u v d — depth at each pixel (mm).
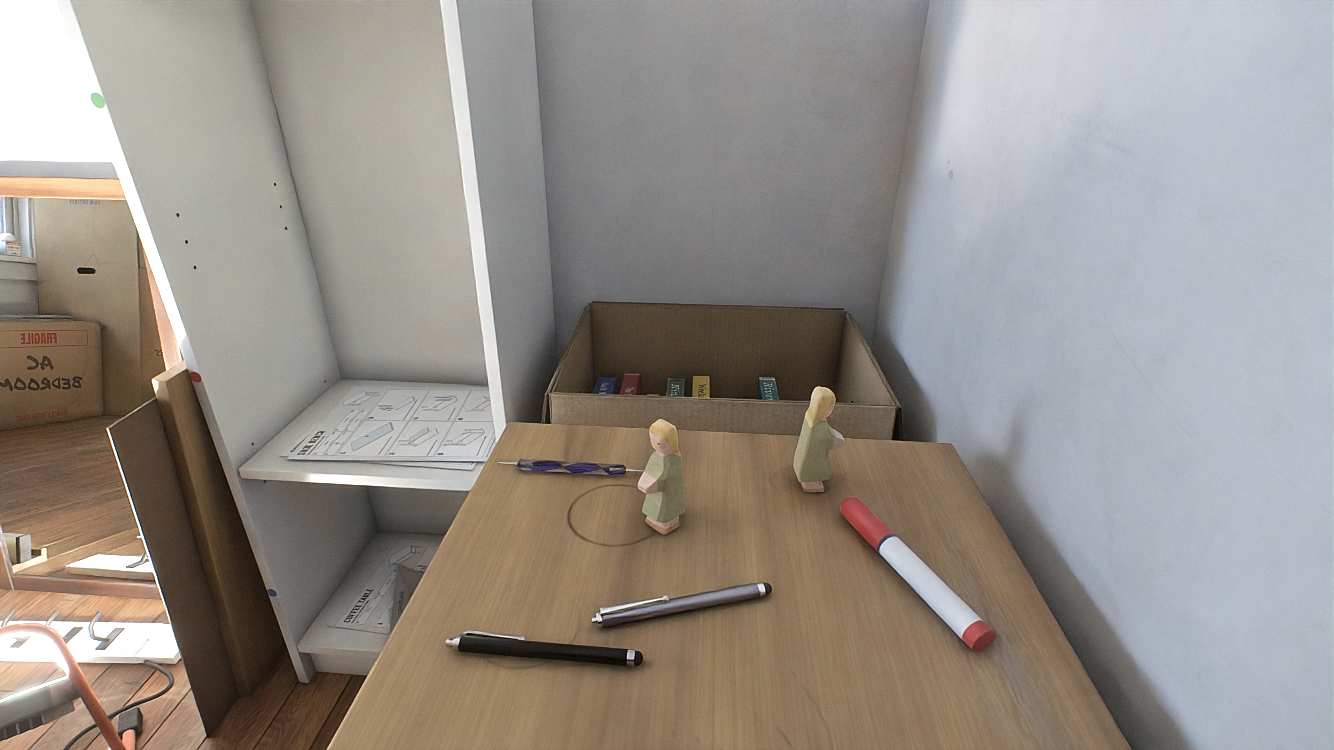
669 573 443
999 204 608
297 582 1032
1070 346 480
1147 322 397
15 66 968
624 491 523
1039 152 538
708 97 908
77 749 972
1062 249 496
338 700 1050
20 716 792
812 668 376
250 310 900
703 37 876
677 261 1018
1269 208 314
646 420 752
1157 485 383
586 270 1037
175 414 805
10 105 995
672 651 386
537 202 914
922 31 851
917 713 351
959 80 721
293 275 990
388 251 1019
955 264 710
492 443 937
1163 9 395
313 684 1071
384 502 1250
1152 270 395
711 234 995
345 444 934
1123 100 430
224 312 851
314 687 1066
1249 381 321
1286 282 303
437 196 973
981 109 659
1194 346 358
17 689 1061
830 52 871
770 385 1002
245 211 882
